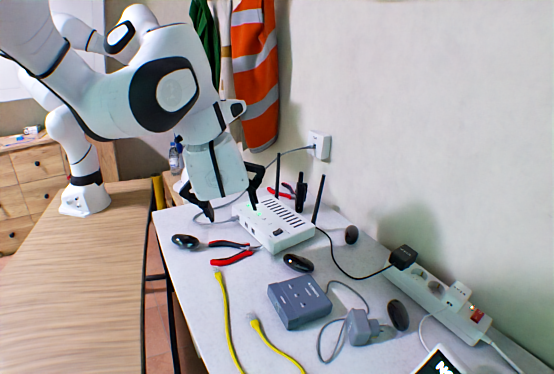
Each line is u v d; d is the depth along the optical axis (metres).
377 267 0.572
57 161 1.425
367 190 0.699
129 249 0.699
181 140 0.404
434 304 0.427
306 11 0.752
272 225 0.653
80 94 0.300
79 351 0.396
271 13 0.823
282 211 0.712
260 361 0.371
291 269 0.570
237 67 0.864
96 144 1.531
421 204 0.553
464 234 0.460
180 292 0.494
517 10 0.303
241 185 0.476
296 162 0.979
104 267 0.622
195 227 0.697
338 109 0.738
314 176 0.899
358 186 0.727
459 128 0.438
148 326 1.172
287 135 0.997
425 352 0.362
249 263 0.583
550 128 0.299
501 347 0.350
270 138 1.013
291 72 0.896
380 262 0.587
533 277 0.342
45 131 1.519
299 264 0.546
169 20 1.778
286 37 0.875
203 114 0.381
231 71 1.122
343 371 0.350
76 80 0.287
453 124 0.448
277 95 0.959
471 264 0.448
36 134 1.457
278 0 0.861
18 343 0.387
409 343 0.384
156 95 0.279
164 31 0.306
